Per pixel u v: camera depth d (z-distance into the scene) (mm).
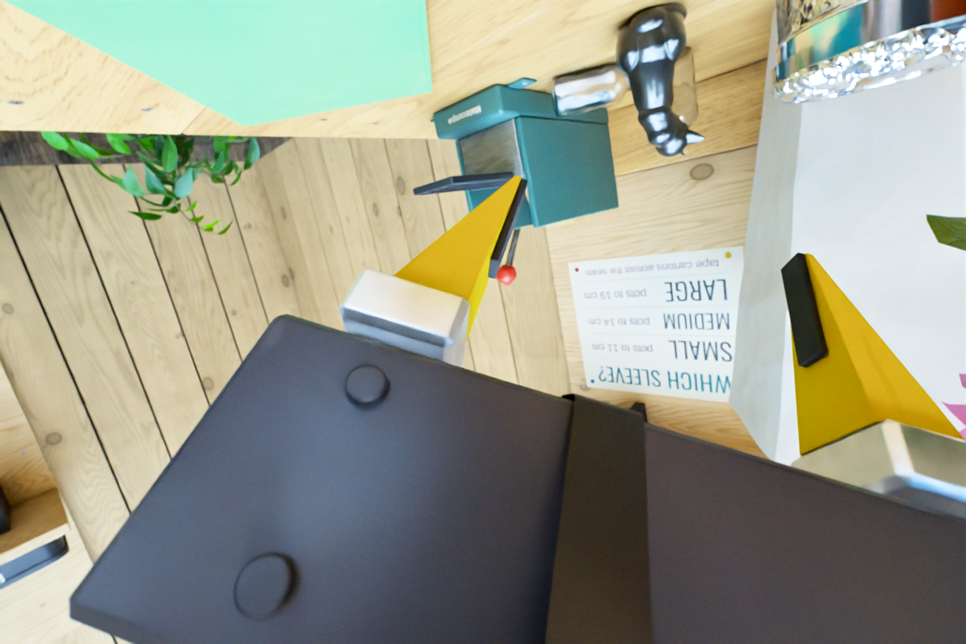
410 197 1093
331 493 54
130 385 1292
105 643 1246
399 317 76
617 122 677
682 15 326
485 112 442
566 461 59
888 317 303
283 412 59
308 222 1451
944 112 267
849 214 314
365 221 1243
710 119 595
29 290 1139
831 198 322
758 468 61
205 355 1441
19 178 1127
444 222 1050
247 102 321
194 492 52
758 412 418
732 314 668
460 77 391
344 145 1206
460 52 334
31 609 1117
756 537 55
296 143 1363
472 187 478
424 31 266
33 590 1121
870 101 296
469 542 52
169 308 1367
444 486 55
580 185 548
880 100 292
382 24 247
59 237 1182
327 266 1453
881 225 300
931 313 284
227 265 1494
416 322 75
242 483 53
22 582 1106
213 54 243
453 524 53
